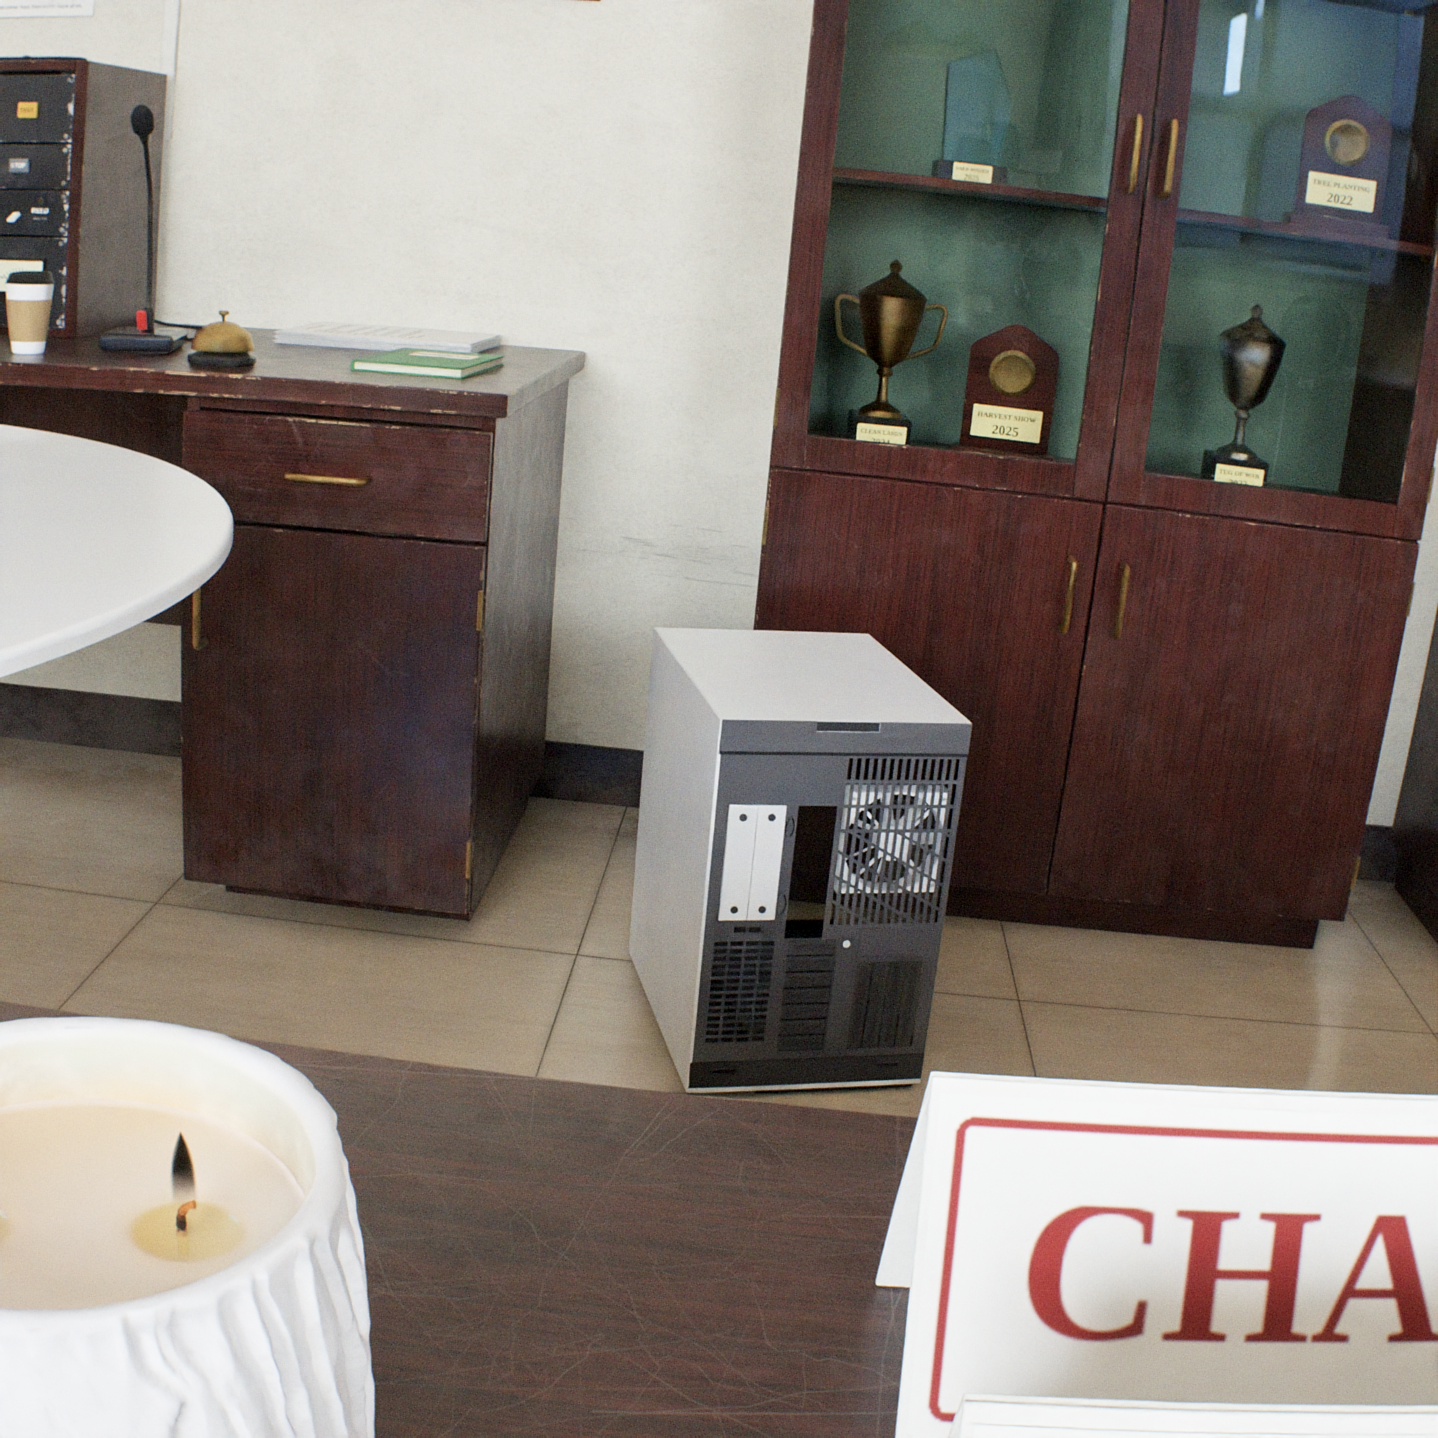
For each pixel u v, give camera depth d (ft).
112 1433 0.720
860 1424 1.107
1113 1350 1.086
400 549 6.781
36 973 6.710
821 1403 1.126
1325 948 8.219
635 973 7.333
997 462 7.390
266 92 8.299
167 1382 0.737
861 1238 1.329
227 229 8.521
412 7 8.138
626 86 8.211
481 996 6.981
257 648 6.939
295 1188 0.917
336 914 7.606
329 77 8.263
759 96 8.192
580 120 8.273
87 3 8.178
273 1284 0.776
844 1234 1.333
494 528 6.907
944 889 6.279
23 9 8.197
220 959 7.042
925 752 6.077
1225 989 7.669
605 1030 6.802
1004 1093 1.100
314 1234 0.805
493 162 8.358
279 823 7.165
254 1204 0.897
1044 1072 6.769
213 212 8.498
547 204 8.408
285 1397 0.788
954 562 7.533
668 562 8.925
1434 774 8.513
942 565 7.540
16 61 7.191
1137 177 6.987
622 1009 6.994
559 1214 1.324
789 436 7.410
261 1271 0.768
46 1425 0.706
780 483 7.473
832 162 7.049
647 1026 6.870
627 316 8.557
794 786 6.006
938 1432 1.079
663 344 8.590
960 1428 0.782
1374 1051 7.141
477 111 8.284
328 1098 1.456
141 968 6.874
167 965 6.930
